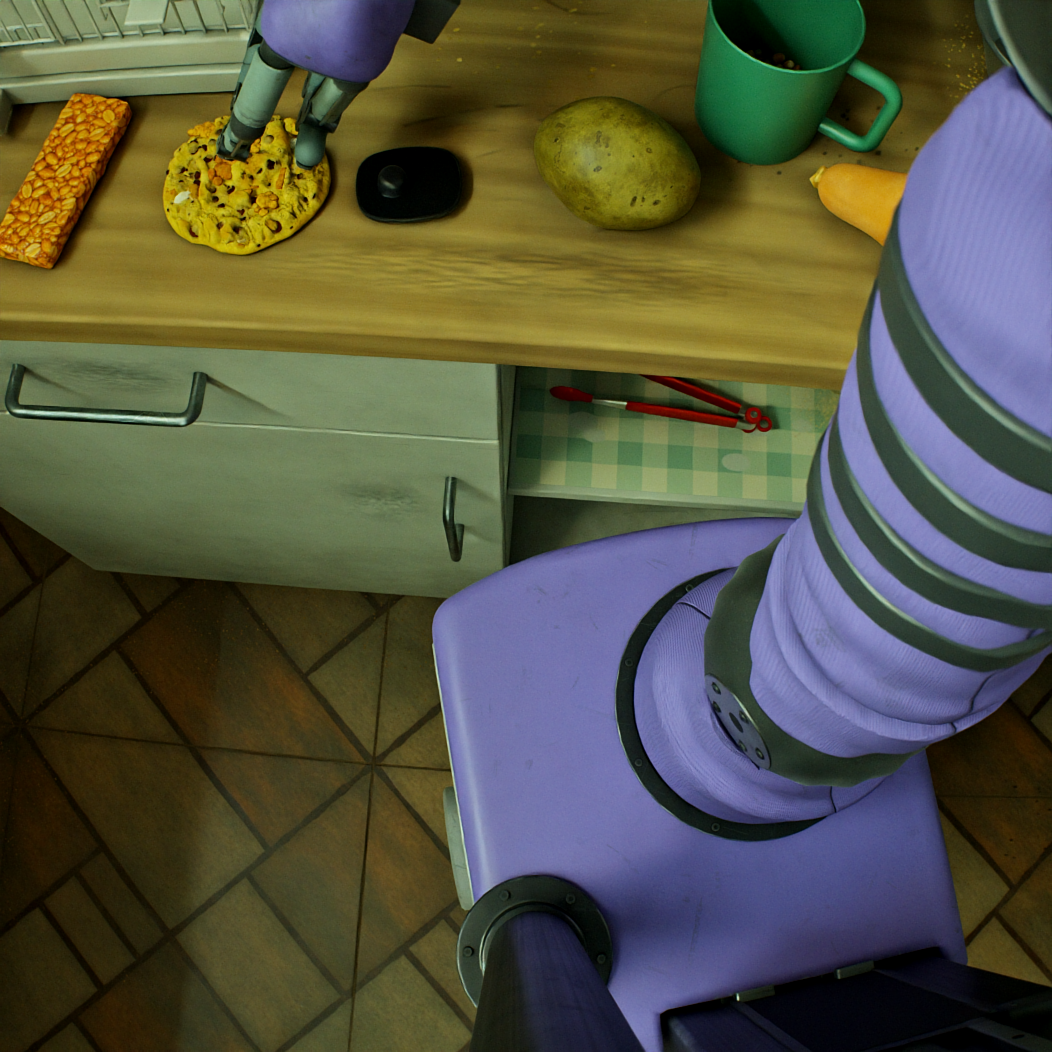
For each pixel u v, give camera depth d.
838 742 0.381
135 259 0.607
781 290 0.602
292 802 1.370
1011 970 1.302
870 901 0.592
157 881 1.338
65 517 1.116
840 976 0.577
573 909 0.585
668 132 0.558
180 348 0.676
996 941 1.314
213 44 0.598
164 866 1.344
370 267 0.605
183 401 0.766
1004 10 0.136
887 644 0.294
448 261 0.606
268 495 0.981
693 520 1.378
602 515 1.379
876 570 0.268
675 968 0.582
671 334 0.593
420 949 1.318
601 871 0.598
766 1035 0.482
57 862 1.342
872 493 0.252
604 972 0.575
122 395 0.762
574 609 0.641
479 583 0.649
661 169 0.553
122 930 1.319
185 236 0.605
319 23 0.441
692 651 0.523
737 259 0.607
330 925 1.325
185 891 1.335
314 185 0.607
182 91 0.634
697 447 1.023
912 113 0.640
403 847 1.355
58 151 0.612
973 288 0.175
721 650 0.443
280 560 1.230
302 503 0.999
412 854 1.352
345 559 1.201
